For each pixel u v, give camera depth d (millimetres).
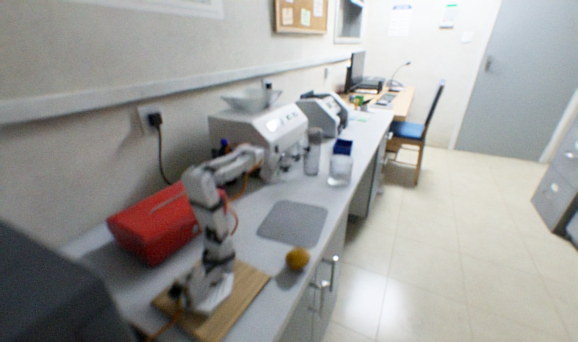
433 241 1748
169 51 813
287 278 552
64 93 597
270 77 1368
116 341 298
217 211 438
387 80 2996
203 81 935
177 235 605
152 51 763
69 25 582
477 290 1406
